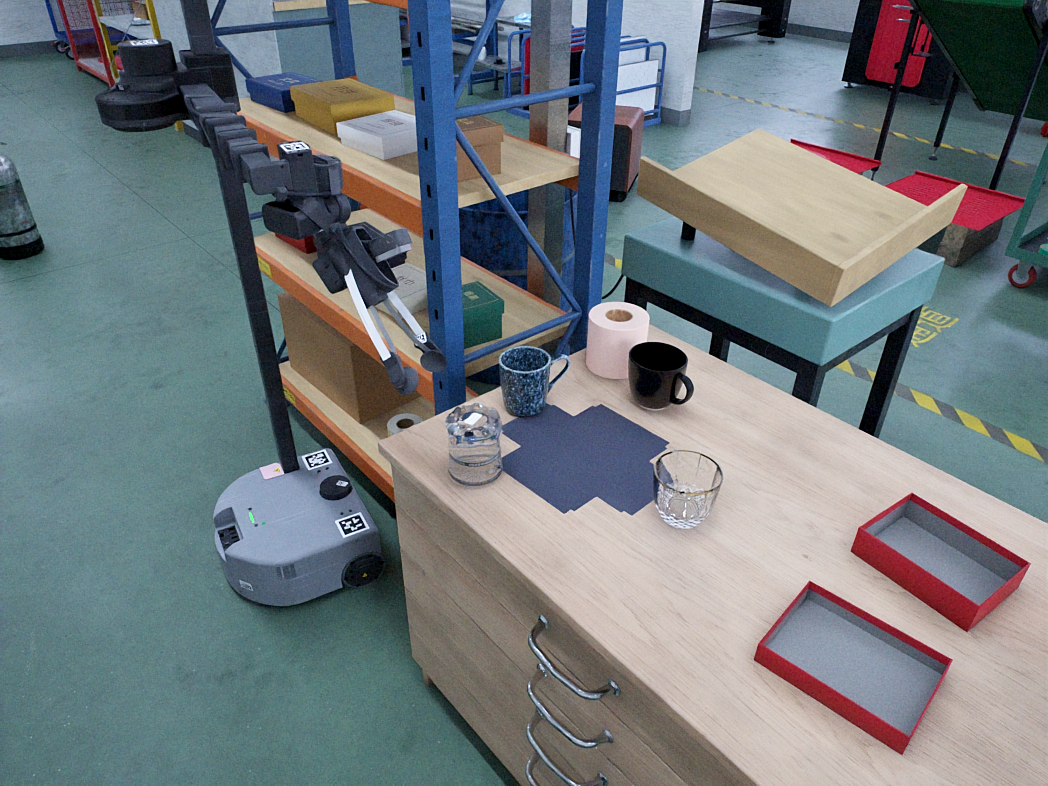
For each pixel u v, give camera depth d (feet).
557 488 3.655
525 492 3.630
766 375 8.301
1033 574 3.236
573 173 4.840
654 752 2.996
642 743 3.033
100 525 6.284
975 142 15.839
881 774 2.504
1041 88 12.891
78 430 7.346
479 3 20.033
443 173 3.972
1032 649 2.919
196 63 4.307
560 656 3.308
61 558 5.977
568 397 4.297
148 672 5.136
